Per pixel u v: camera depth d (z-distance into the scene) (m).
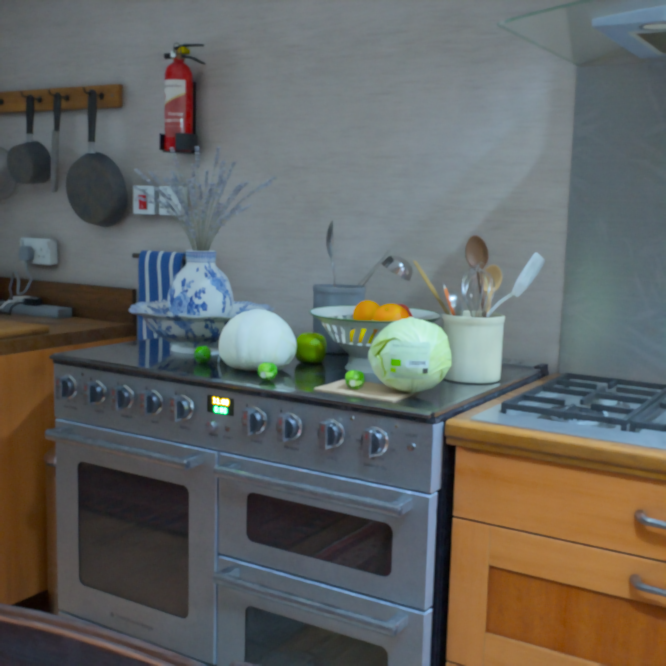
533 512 1.611
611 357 2.114
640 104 2.023
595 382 2.059
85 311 2.988
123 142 2.849
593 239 2.108
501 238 2.229
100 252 2.950
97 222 2.855
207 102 2.660
